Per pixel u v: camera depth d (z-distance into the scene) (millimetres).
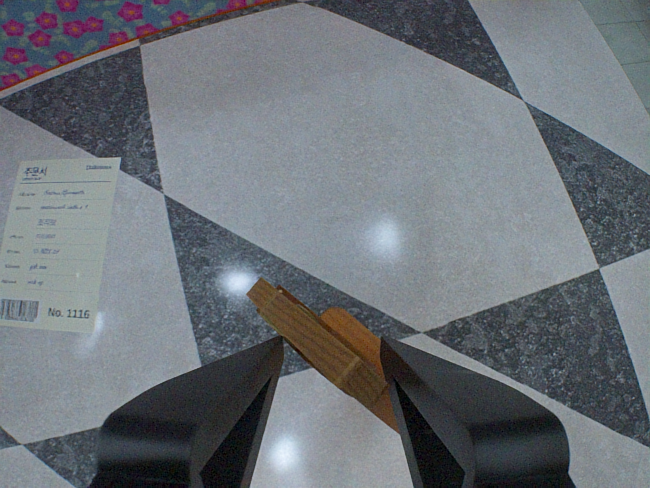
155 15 318
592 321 284
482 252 294
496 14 348
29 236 292
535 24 347
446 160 311
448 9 347
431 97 324
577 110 325
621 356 278
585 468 259
